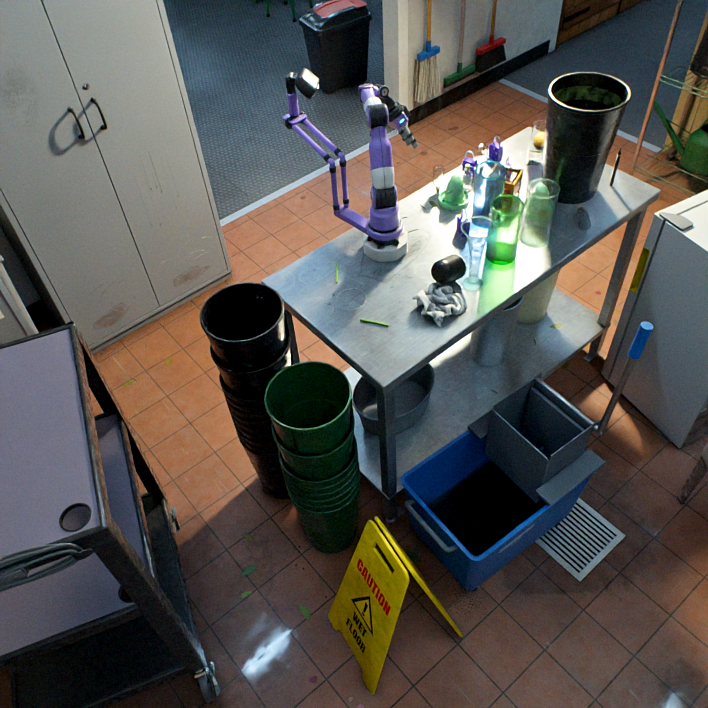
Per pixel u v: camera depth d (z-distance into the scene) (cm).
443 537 215.7
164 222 304.1
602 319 284.3
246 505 263.6
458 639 226.0
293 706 215.7
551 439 227.8
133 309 320.4
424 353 194.2
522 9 442.5
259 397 212.6
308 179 402.9
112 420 209.6
